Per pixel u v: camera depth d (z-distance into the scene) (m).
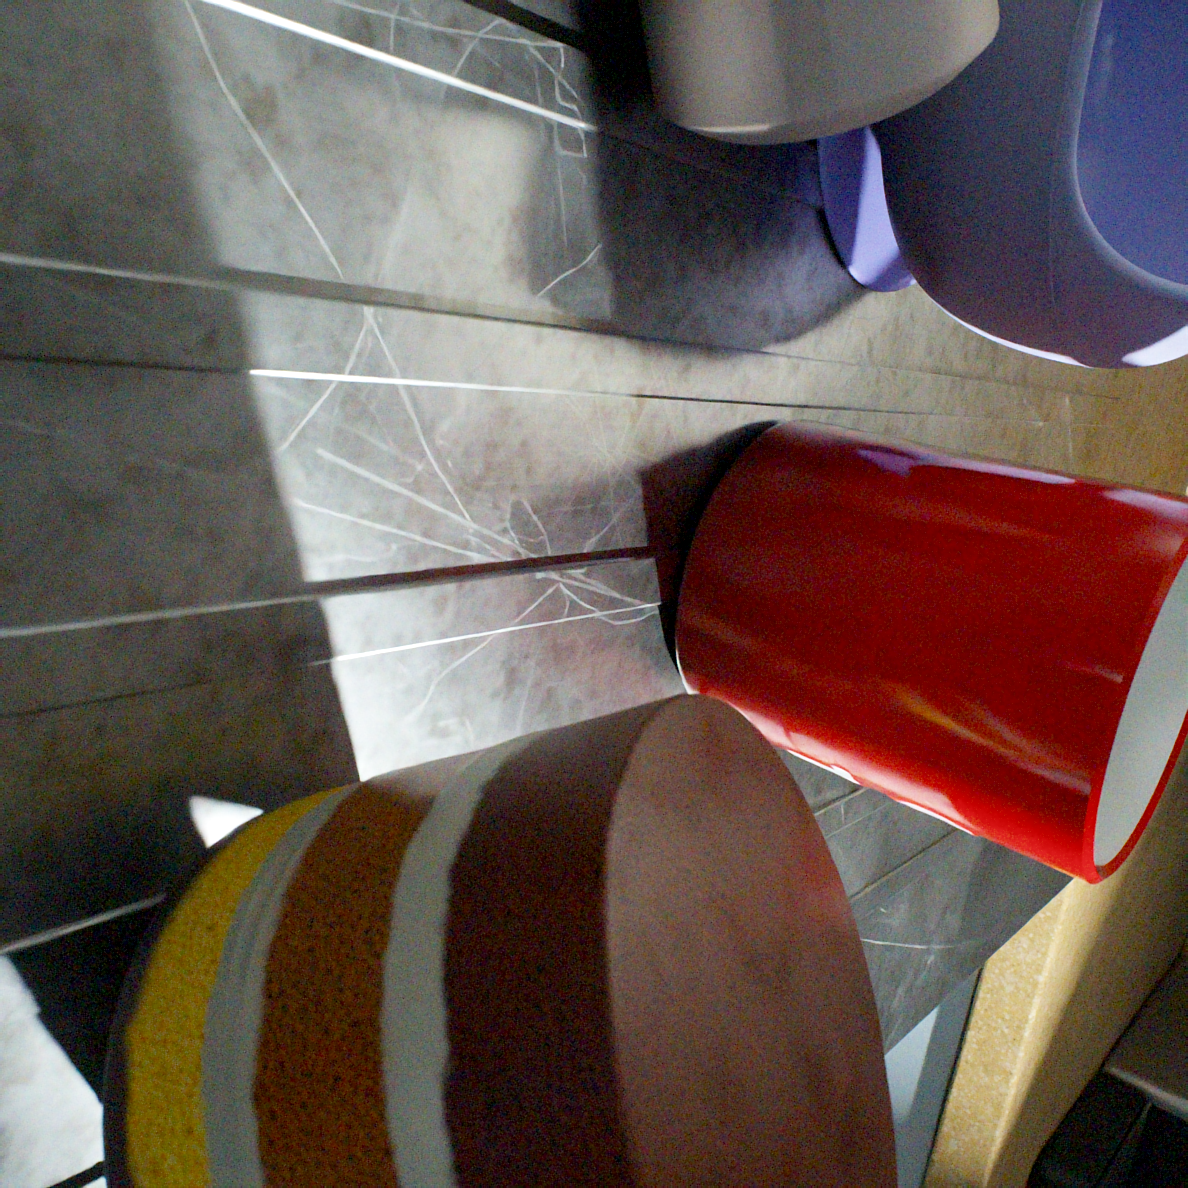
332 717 0.195
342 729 0.198
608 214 0.214
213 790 0.180
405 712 0.209
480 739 0.227
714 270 0.245
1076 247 0.228
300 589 0.183
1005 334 0.264
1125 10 0.299
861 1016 0.178
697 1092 0.127
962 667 0.223
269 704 0.184
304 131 0.161
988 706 0.221
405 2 0.166
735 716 0.170
